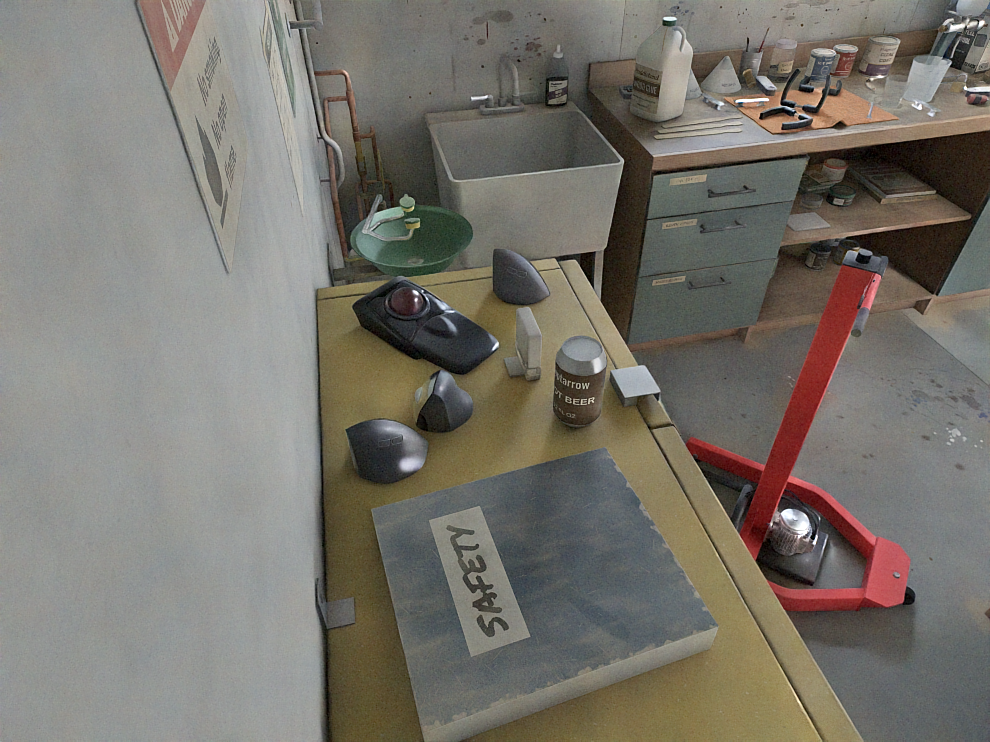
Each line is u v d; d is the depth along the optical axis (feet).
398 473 2.772
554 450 2.909
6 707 0.578
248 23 2.862
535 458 2.875
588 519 2.456
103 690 0.742
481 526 2.437
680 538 2.566
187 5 1.672
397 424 2.769
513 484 2.581
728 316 8.792
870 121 7.515
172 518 1.019
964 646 6.056
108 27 1.099
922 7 8.911
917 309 9.819
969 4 7.935
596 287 8.252
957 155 8.832
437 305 3.566
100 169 0.959
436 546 2.374
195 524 1.121
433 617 2.172
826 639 6.091
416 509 2.495
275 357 2.154
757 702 2.115
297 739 1.655
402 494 2.734
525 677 2.026
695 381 8.707
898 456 7.724
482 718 1.986
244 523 1.441
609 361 3.360
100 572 0.771
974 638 6.112
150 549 0.920
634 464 2.847
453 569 2.304
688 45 7.304
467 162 8.379
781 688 2.147
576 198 7.282
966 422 8.128
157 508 0.966
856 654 5.991
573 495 2.540
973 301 9.989
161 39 1.371
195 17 1.742
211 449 1.278
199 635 1.064
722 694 2.132
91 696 0.715
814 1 8.522
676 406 8.357
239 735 1.198
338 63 7.709
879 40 8.486
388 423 2.734
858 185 9.415
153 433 0.995
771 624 2.327
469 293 3.823
